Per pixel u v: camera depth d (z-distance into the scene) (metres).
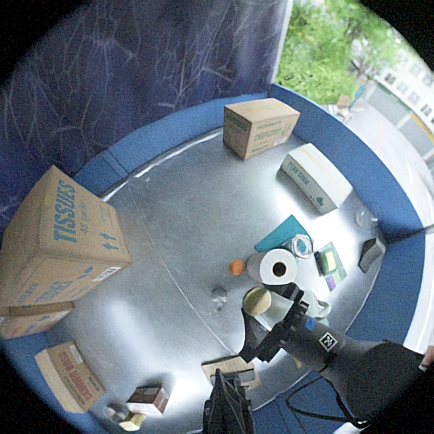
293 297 0.132
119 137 0.476
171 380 0.314
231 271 0.486
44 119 0.165
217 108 0.709
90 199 0.417
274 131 0.633
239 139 0.650
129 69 0.259
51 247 0.166
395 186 0.383
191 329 0.426
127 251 0.526
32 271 0.129
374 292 0.394
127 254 0.513
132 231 0.578
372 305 0.348
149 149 0.679
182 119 0.647
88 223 0.349
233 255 0.545
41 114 0.144
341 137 0.566
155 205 0.630
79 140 0.345
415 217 0.301
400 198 0.374
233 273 0.484
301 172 0.602
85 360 0.274
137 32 0.145
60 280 0.231
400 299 0.220
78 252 0.250
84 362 0.260
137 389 0.253
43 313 0.204
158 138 0.658
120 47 0.167
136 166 0.709
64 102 0.185
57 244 0.188
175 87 0.442
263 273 0.312
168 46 0.252
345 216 0.614
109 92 0.287
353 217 0.611
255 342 0.115
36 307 0.186
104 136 0.414
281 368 0.338
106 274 0.431
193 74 0.417
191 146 0.789
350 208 0.635
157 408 0.174
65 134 0.276
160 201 0.639
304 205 0.635
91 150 0.423
